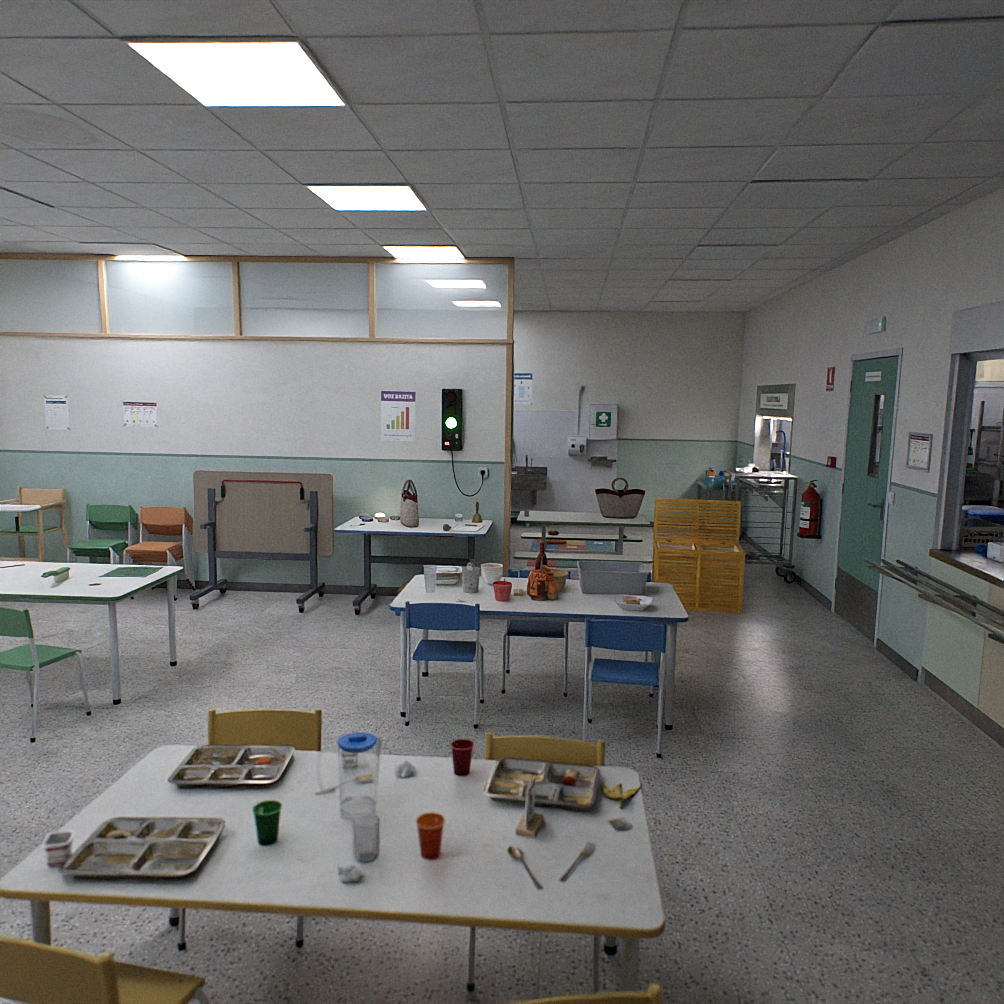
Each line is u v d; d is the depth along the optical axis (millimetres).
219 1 2404
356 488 7018
